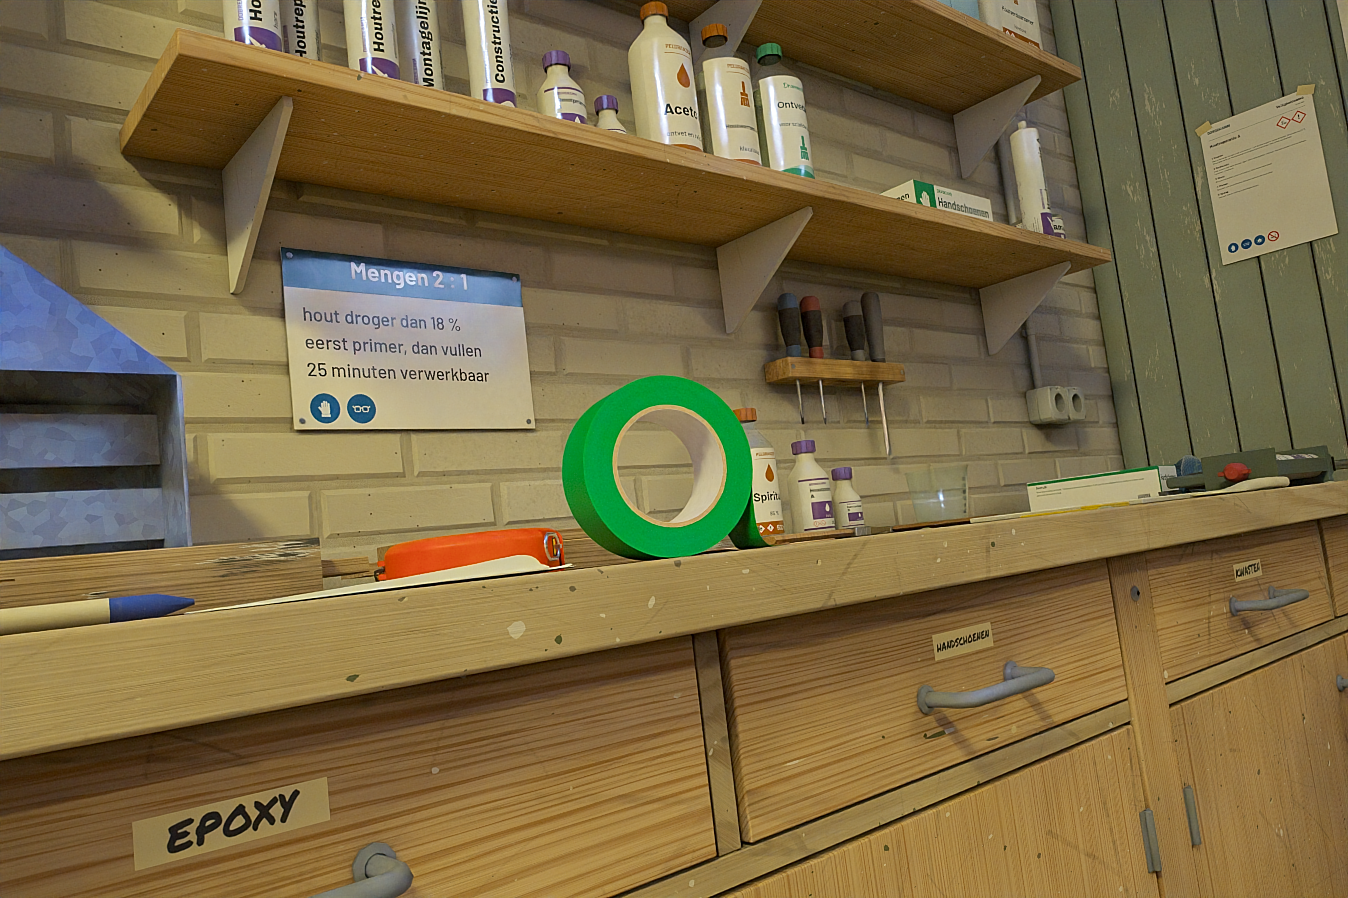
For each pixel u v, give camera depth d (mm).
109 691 343
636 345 1377
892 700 672
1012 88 1902
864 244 1575
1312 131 1943
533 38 1342
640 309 1392
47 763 364
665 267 1435
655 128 1275
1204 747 957
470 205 1221
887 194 1597
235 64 847
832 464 1608
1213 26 2080
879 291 1757
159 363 828
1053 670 806
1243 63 2036
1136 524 847
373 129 991
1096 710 851
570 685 511
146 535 866
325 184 1109
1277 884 1014
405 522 1119
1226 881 944
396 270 1155
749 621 542
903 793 668
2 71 929
